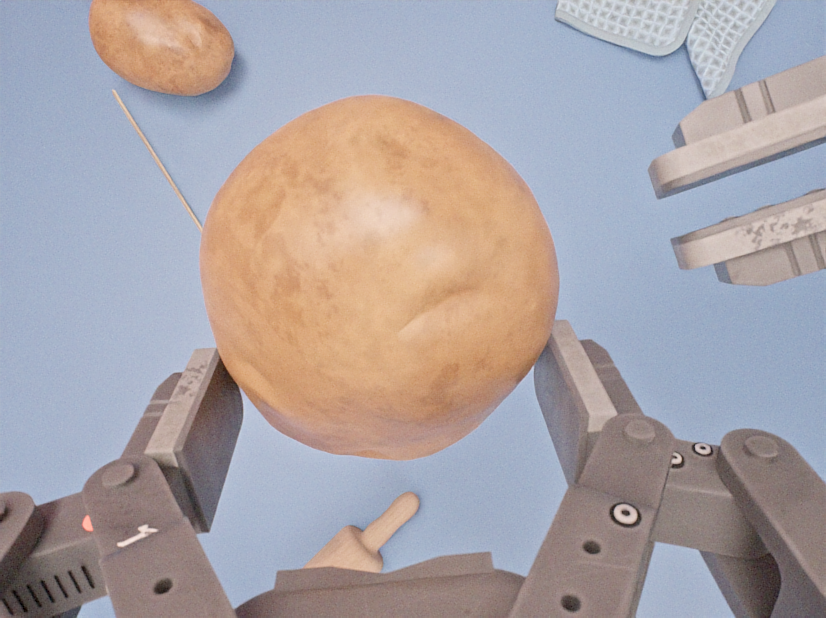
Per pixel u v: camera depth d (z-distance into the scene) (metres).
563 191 0.494
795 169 0.498
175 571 0.080
